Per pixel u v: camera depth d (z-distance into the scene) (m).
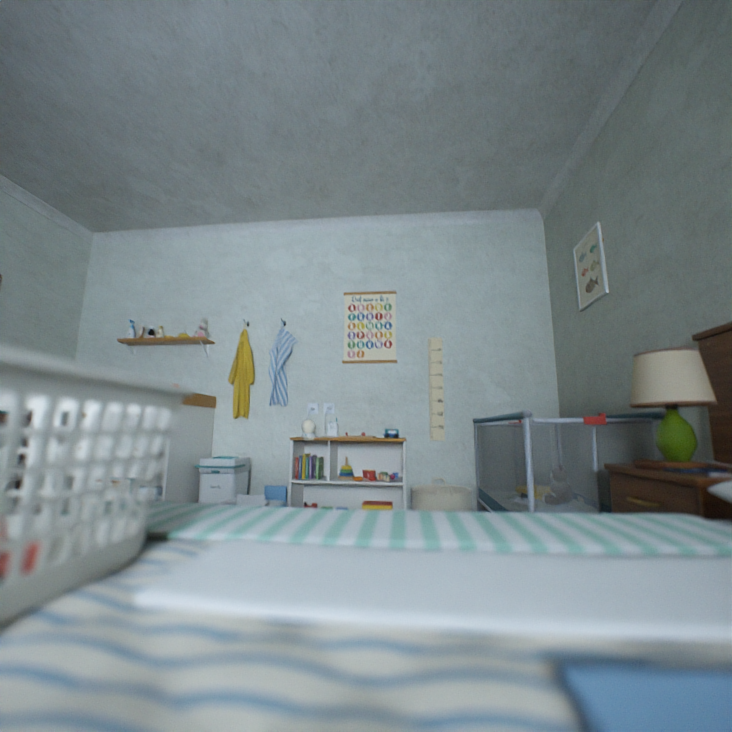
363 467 2.793
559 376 2.724
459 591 0.431
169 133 2.201
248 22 1.579
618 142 1.900
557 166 2.464
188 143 2.283
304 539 0.646
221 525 0.720
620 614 0.373
